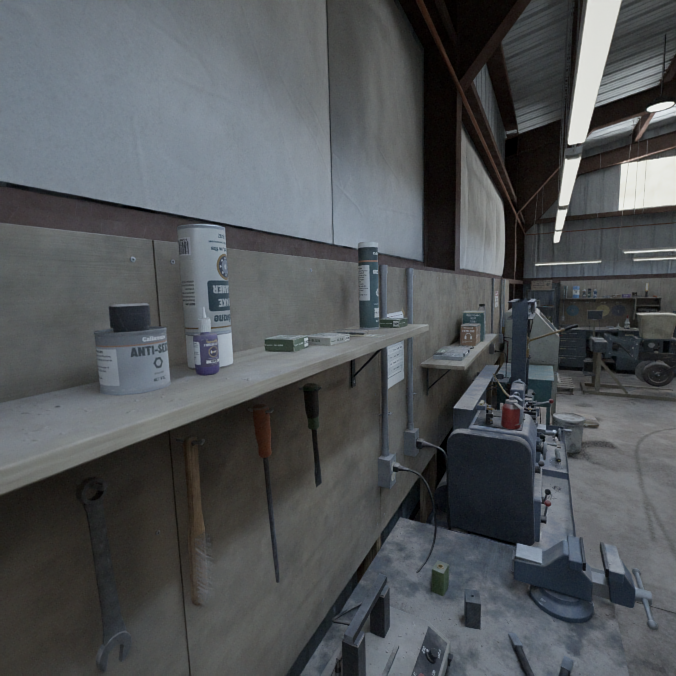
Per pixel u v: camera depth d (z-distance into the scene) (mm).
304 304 926
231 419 723
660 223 7751
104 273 506
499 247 5820
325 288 1011
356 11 1443
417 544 1444
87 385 483
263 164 1017
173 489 617
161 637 603
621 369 7854
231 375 519
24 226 427
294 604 935
